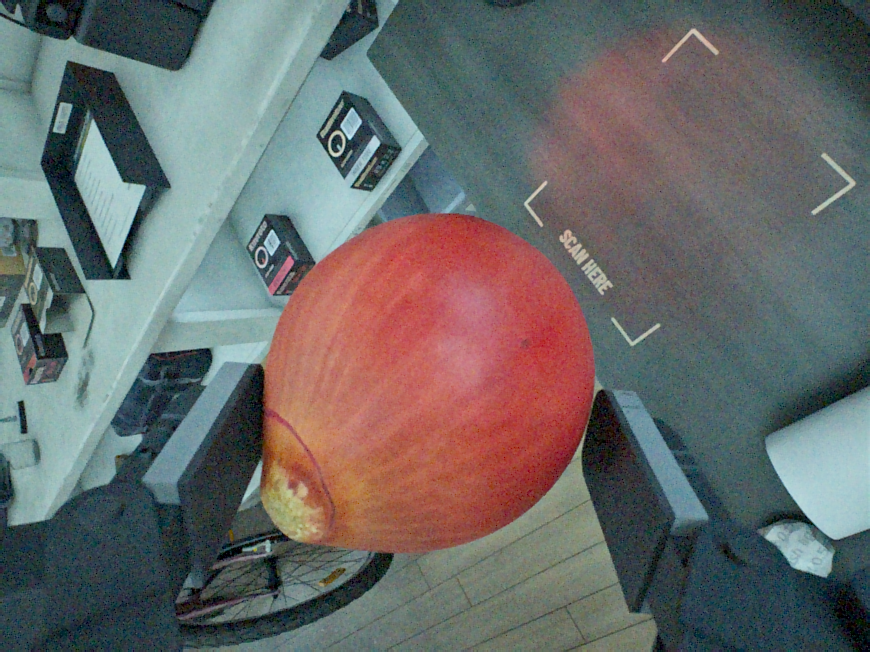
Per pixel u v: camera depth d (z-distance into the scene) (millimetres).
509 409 91
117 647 51
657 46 373
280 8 533
